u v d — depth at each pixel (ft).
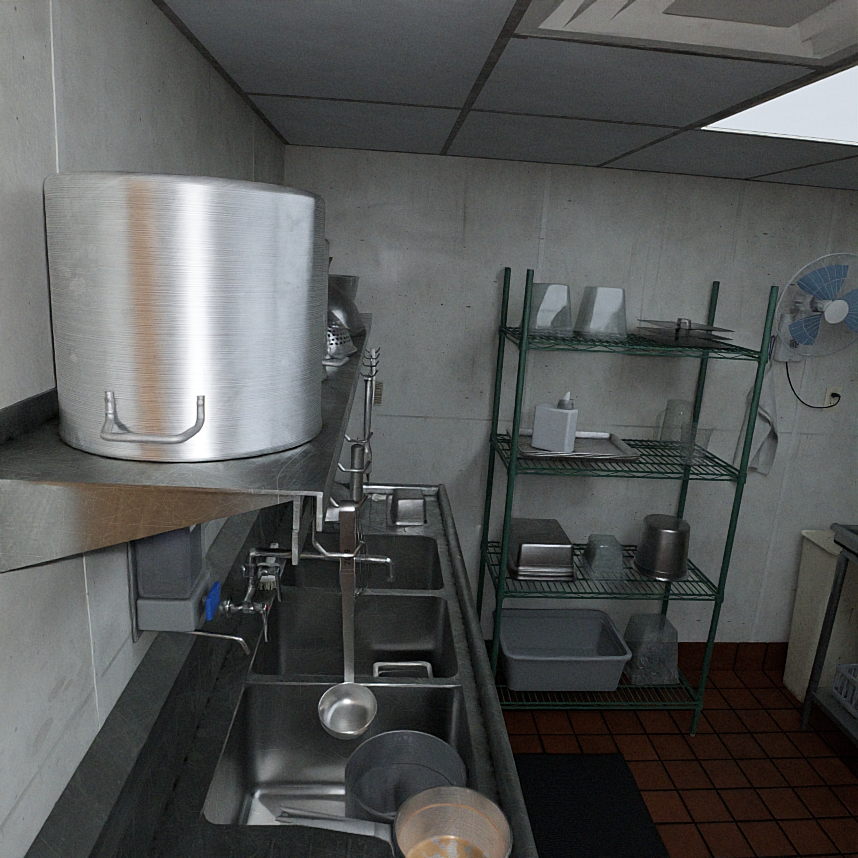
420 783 4.954
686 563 8.750
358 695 3.417
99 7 2.882
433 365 8.966
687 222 8.704
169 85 3.868
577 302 8.876
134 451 2.176
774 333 9.149
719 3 3.019
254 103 5.944
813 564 9.416
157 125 3.710
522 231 8.605
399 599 6.457
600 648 9.649
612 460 8.046
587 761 8.286
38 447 2.254
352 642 3.307
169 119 3.905
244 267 2.134
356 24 3.670
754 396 7.729
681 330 8.692
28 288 2.444
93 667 3.150
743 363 9.228
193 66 4.308
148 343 2.090
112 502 2.171
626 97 4.943
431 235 8.548
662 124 5.784
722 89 4.537
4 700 2.375
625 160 7.801
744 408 9.392
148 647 3.949
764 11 3.064
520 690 8.758
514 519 9.131
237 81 5.177
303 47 4.154
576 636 9.797
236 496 2.192
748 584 10.101
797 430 9.527
